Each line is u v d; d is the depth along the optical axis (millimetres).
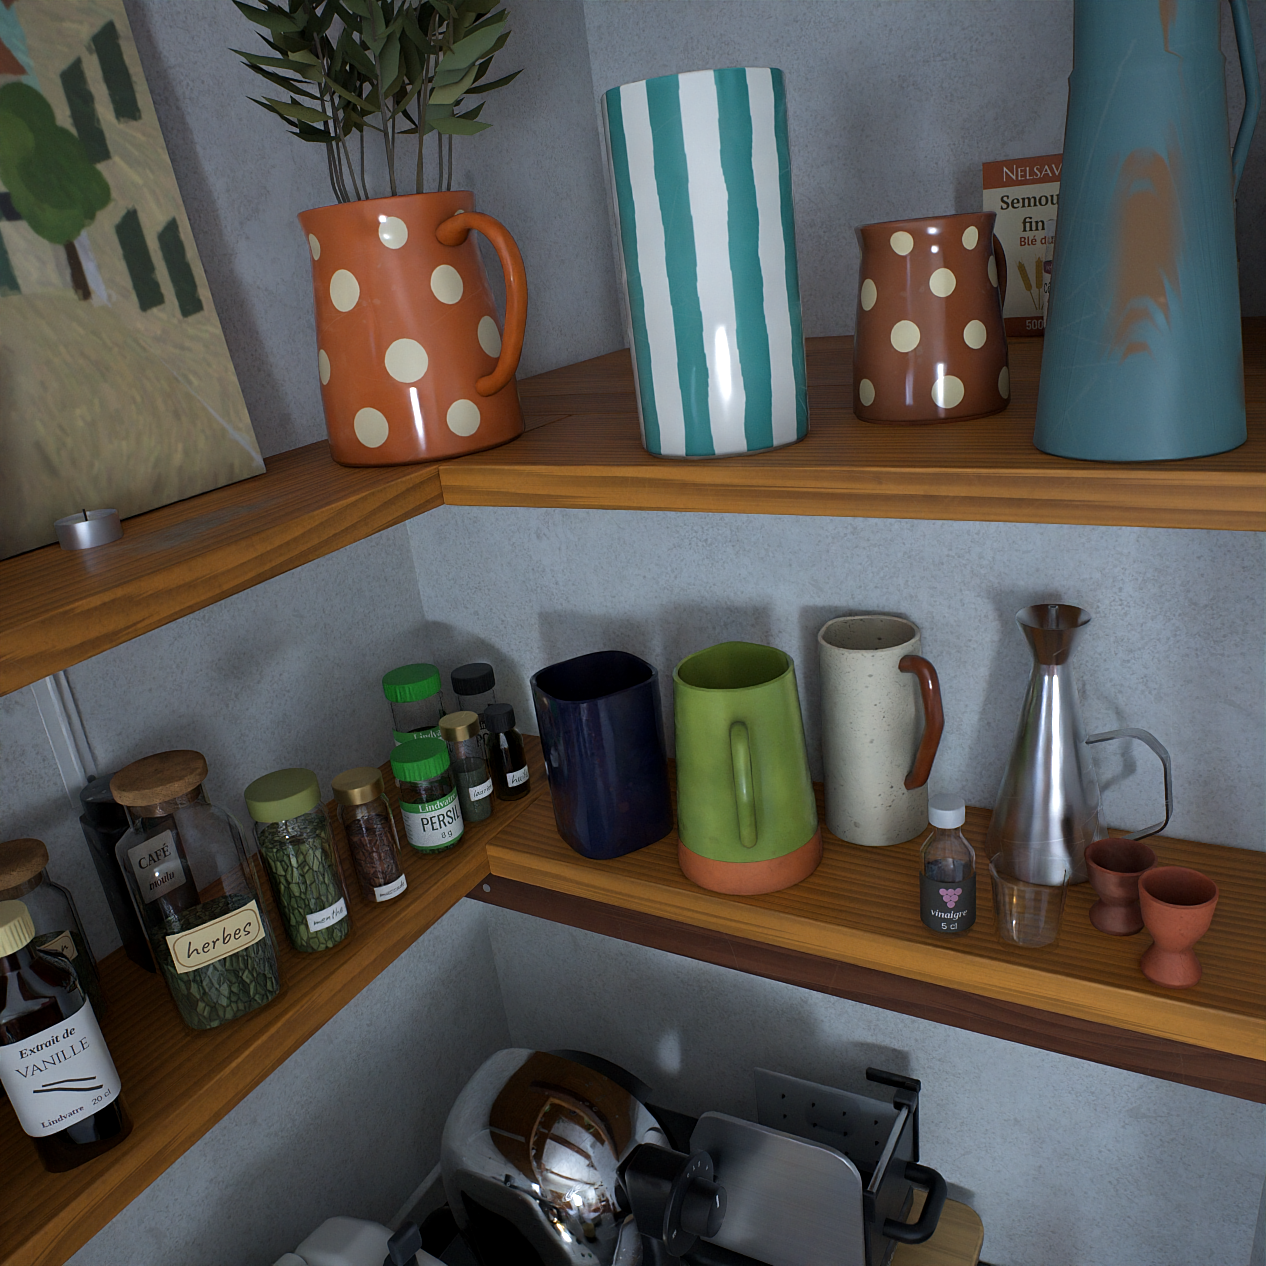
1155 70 493
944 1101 988
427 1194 1148
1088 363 546
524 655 1053
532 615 1029
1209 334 524
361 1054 1063
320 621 977
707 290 634
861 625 834
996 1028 702
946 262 668
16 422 653
